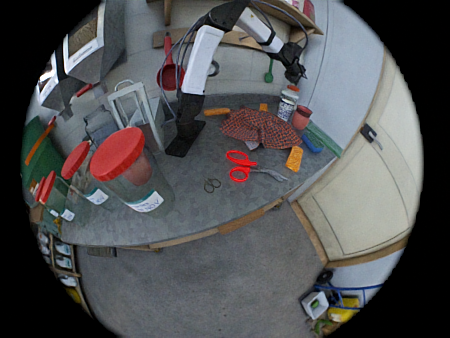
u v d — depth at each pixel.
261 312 0.357
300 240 0.811
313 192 0.859
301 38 0.264
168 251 0.751
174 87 0.379
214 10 0.090
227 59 0.404
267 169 0.292
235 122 0.404
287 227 0.919
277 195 0.249
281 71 0.518
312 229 0.866
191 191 0.251
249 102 0.622
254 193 0.253
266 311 0.356
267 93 0.627
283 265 0.672
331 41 0.180
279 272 0.631
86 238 0.113
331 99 0.430
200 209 0.225
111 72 0.225
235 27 0.271
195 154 0.326
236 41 0.321
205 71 0.228
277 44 0.197
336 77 0.319
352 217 0.443
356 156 0.419
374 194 0.270
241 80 0.515
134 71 0.286
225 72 0.456
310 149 0.372
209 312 0.383
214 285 0.584
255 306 0.417
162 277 0.573
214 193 0.251
